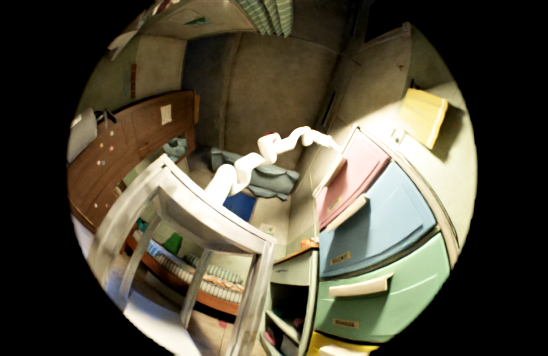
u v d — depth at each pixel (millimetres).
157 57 474
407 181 114
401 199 118
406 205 103
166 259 554
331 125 1436
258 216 2069
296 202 2092
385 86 430
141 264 468
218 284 597
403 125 293
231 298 522
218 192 428
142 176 116
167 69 762
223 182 470
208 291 508
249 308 122
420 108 166
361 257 156
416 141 250
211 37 1290
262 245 246
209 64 1796
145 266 511
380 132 539
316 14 735
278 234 1877
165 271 452
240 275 1199
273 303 500
